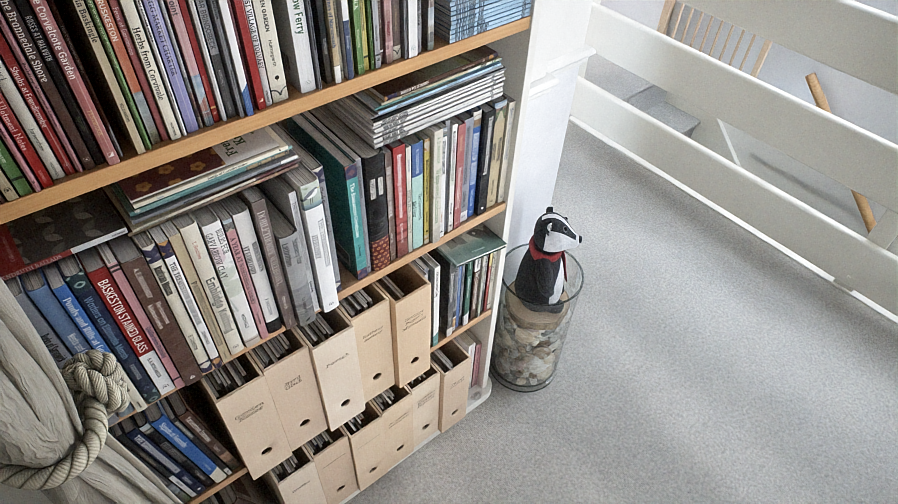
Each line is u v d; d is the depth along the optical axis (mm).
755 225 2301
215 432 1148
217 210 811
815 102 2711
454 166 1073
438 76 927
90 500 646
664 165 2513
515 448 1706
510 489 1625
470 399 1770
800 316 2080
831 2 1765
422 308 1203
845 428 1788
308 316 1007
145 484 733
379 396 1446
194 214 801
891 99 2547
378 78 836
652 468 1680
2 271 679
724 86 2146
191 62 662
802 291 2161
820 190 2962
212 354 925
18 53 553
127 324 794
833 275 2143
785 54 2803
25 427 486
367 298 1148
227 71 695
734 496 1634
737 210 2334
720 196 2366
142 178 758
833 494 1648
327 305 1026
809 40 1858
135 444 970
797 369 1928
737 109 2146
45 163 629
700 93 2232
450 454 1687
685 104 3306
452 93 969
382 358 1253
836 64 1829
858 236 2026
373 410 1413
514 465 1672
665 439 1742
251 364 1037
